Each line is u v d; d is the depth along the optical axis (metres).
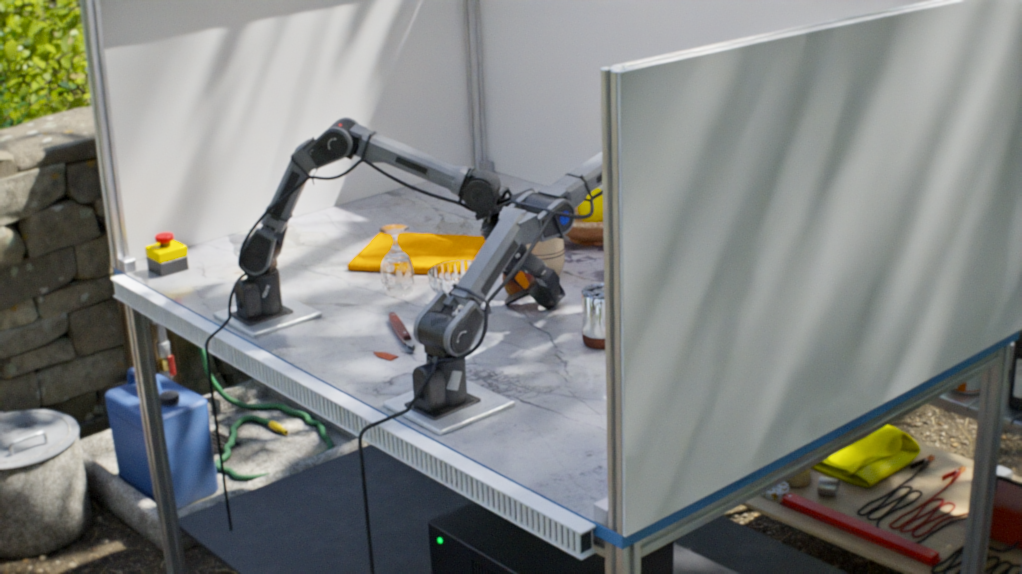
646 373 1.883
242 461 3.990
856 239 2.129
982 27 2.228
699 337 1.938
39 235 3.962
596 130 3.320
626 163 1.759
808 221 2.037
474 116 3.607
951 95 2.212
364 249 3.062
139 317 3.099
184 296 2.882
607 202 1.792
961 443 4.037
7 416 3.774
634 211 1.790
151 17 2.976
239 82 3.162
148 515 3.625
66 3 7.441
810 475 3.429
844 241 2.110
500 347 2.579
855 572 3.429
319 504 3.377
